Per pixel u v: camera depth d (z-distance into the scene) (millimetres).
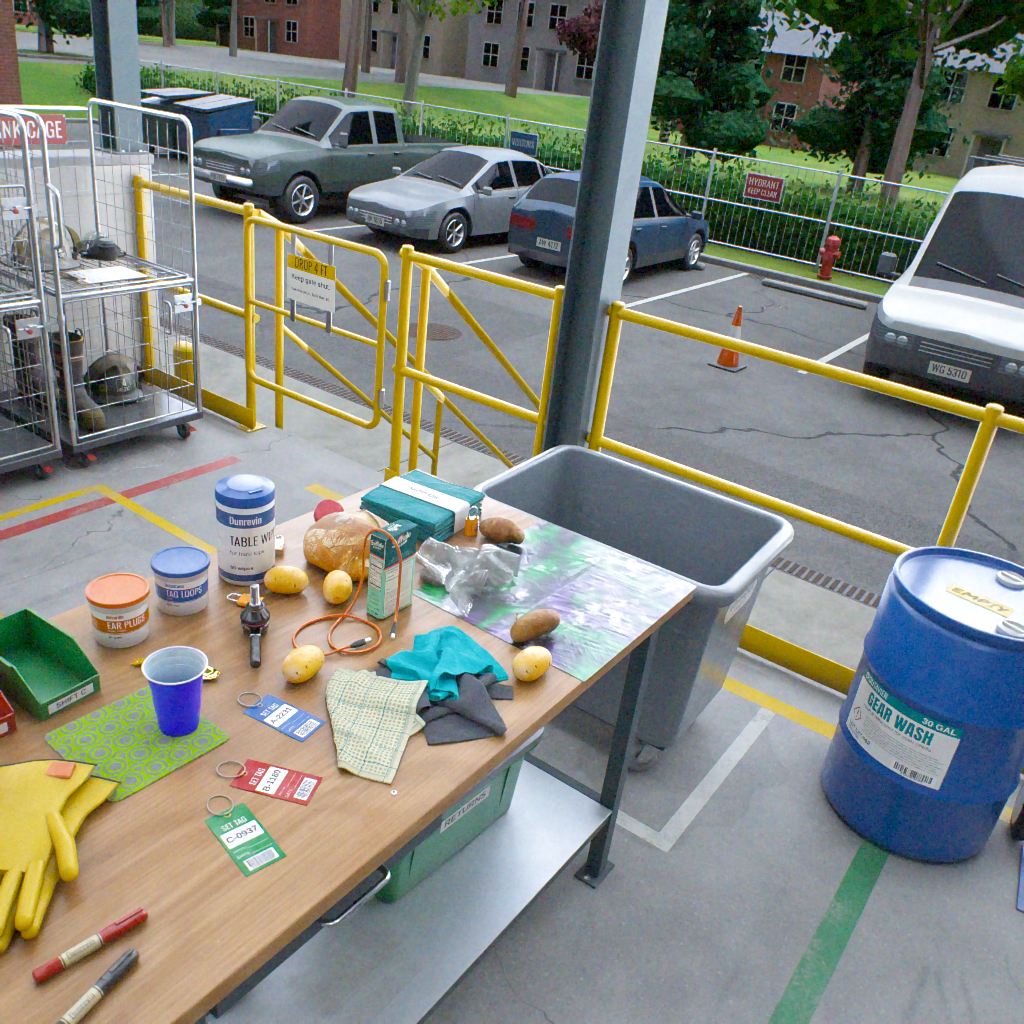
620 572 2002
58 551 3426
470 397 3737
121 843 1202
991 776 2344
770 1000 2066
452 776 1386
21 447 3863
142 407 4398
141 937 1082
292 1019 1654
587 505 3046
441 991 1739
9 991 1001
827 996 2090
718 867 2406
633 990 2053
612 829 2275
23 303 3544
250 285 4263
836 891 2374
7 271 3872
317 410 8099
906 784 2407
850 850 2510
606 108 3027
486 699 1519
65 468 4042
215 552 1890
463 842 2050
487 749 1449
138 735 1384
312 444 4575
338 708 1479
